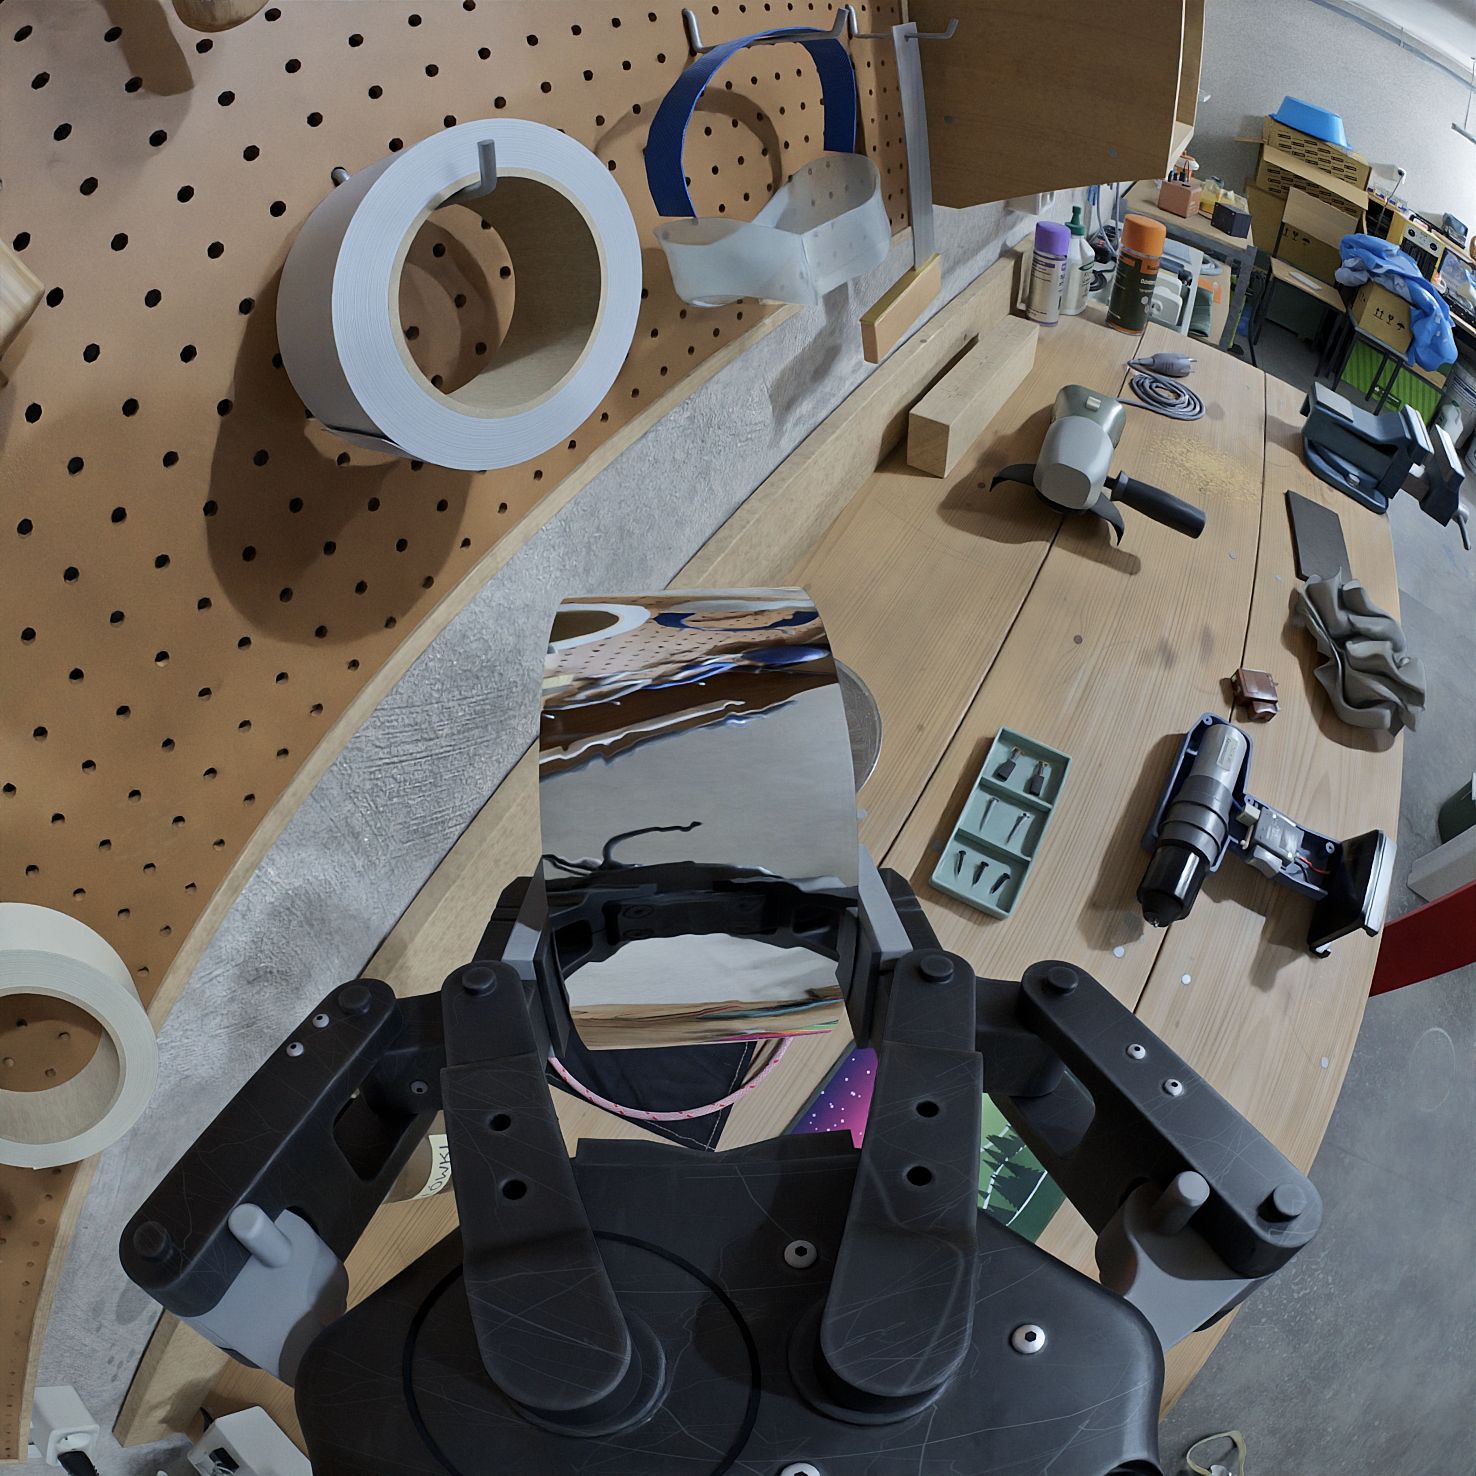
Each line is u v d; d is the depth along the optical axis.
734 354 0.360
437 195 0.118
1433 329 1.288
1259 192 1.788
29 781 0.132
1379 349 1.800
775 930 0.103
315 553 0.211
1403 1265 0.641
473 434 0.173
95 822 0.162
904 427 0.655
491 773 0.405
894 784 0.483
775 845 0.101
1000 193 0.392
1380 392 1.974
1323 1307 0.680
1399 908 1.080
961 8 0.247
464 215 0.180
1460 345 1.644
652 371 0.317
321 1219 0.058
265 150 0.103
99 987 0.135
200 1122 0.267
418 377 0.148
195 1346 0.246
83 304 0.086
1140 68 0.222
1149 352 0.733
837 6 0.222
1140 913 0.411
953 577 0.566
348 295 0.117
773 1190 0.059
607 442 0.316
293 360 0.140
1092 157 0.316
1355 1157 0.844
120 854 0.176
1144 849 0.431
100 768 0.159
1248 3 0.895
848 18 0.235
